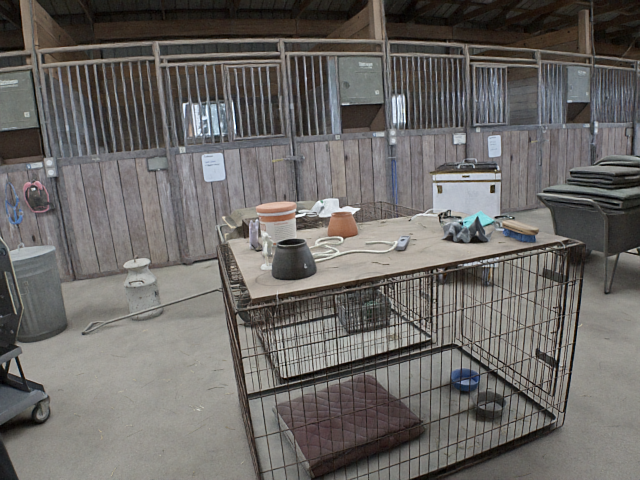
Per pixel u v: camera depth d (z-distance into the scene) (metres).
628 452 1.321
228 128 4.097
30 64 3.463
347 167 4.677
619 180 2.584
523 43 6.845
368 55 4.491
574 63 5.525
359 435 1.453
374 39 4.552
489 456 1.397
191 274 3.896
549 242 1.316
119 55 6.813
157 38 6.931
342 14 7.977
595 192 2.587
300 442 1.445
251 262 1.348
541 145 5.591
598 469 1.273
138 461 1.505
